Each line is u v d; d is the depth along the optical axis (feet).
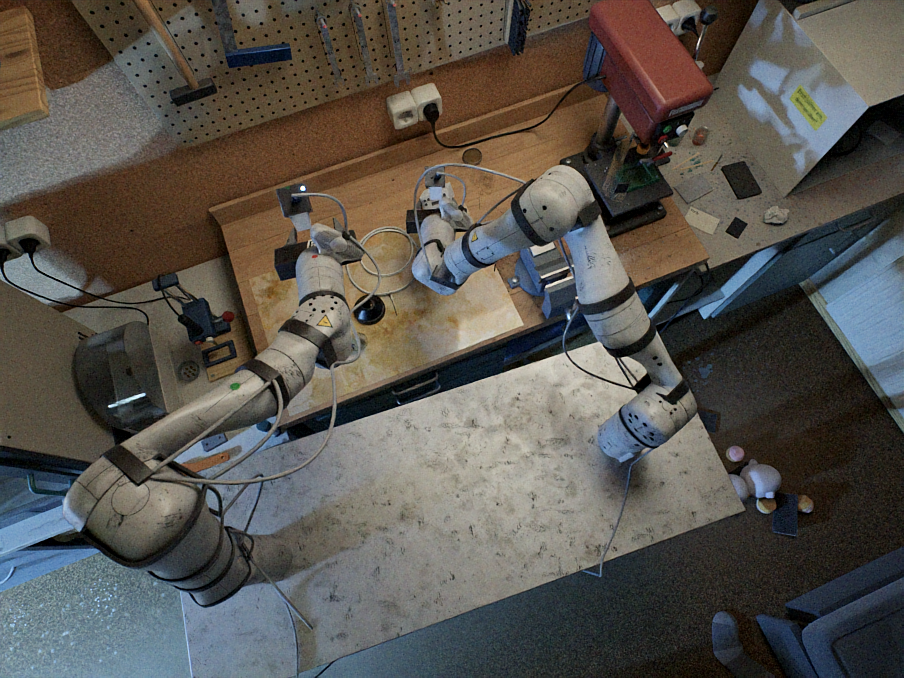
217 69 3.520
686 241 4.712
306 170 4.769
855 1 4.501
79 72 3.289
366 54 3.719
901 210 5.982
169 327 5.077
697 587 6.418
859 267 6.757
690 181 5.283
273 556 3.435
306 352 2.256
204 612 3.691
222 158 4.293
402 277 4.646
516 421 4.099
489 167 5.033
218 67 3.510
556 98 5.085
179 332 5.057
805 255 6.169
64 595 6.550
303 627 3.645
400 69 3.945
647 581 6.453
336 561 3.784
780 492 6.716
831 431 7.020
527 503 3.890
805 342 7.451
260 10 3.289
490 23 4.023
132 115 3.672
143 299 5.186
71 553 6.035
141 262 5.009
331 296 2.433
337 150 4.698
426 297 4.575
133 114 3.669
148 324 5.047
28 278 4.641
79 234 4.424
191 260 5.257
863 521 6.630
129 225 4.546
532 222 2.644
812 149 4.727
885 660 4.935
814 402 7.157
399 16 3.684
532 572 3.730
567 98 5.146
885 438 6.972
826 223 5.132
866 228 6.139
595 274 2.810
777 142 5.058
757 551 6.540
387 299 4.577
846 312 6.753
